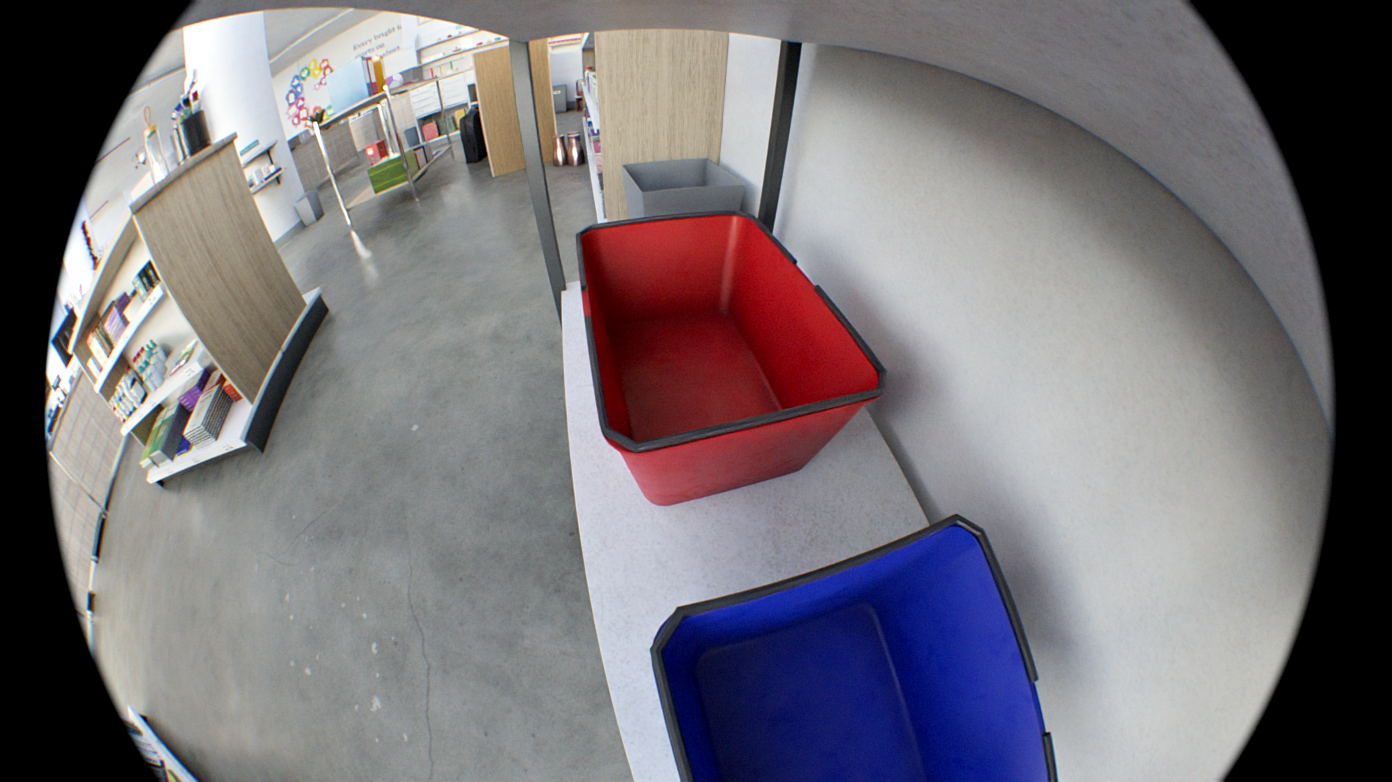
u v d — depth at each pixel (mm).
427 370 897
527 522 668
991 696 202
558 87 3323
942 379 442
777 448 395
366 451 729
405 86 1330
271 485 622
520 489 708
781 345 544
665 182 979
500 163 1893
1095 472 223
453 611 545
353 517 622
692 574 420
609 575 415
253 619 390
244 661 308
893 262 483
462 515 663
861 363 385
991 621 224
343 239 1604
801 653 361
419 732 388
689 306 680
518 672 498
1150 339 146
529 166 516
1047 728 214
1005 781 144
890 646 352
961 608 261
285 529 561
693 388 587
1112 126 69
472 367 905
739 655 361
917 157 366
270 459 670
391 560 582
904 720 298
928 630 298
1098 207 163
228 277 489
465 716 431
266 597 440
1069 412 253
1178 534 115
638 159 958
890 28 141
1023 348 303
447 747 385
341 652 437
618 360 619
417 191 1973
